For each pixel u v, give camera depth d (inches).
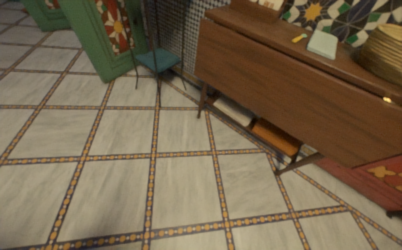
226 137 44.35
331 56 18.51
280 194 36.27
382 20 20.24
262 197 35.25
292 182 38.58
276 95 23.42
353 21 21.91
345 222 34.43
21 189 29.68
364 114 17.70
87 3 34.92
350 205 37.03
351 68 17.93
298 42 20.72
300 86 20.35
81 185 31.56
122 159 36.09
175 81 56.92
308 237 31.56
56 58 55.39
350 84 17.89
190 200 32.71
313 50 19.19
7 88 44.06
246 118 38.40
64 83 48.42
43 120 39.42
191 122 45.93
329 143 22.66
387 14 19.70
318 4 23.10
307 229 32.46
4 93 42.85
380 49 16.29
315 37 21.72
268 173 39.19
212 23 23.08
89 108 43.82
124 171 34.48
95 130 39.77
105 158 35.67
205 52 27.21
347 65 18.30
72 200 29.76
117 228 28.09
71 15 33.46
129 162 35.89
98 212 29.17
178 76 58.48
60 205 29.02
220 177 36.76
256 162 40.66
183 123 45.27
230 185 35.91
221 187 35.33
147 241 27.56
